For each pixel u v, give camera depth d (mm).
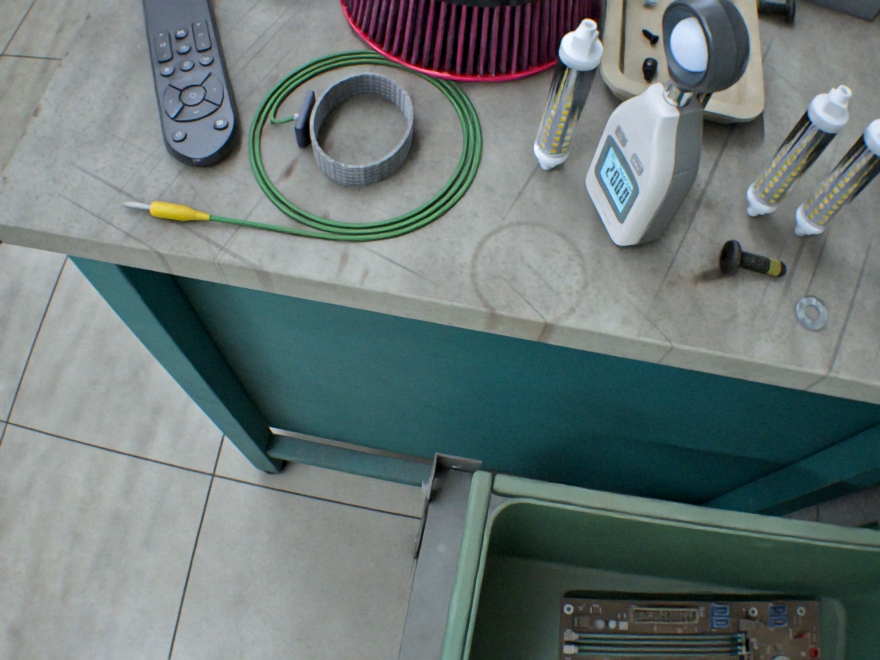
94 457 1191
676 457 836
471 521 426
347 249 409
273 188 419
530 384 688
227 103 427
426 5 419
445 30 433
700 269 415
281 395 889
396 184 427
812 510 825
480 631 582
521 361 637
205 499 1176
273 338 700
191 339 670
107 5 476
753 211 425
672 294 409
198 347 694
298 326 657
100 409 1223
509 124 447
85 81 449
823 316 406
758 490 853
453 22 419
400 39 444
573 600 569
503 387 710
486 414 804
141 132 434
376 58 461
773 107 466
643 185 358
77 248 421
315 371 772
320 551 1156
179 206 406
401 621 1120
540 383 681
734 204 434
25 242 427
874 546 429
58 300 1295
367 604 1128
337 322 631
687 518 431
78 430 1206
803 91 474
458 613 405
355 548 1161
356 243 411
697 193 435
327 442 1224
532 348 606
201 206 416
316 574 1142
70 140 431
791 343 401
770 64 481
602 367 617
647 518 430
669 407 680
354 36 469
